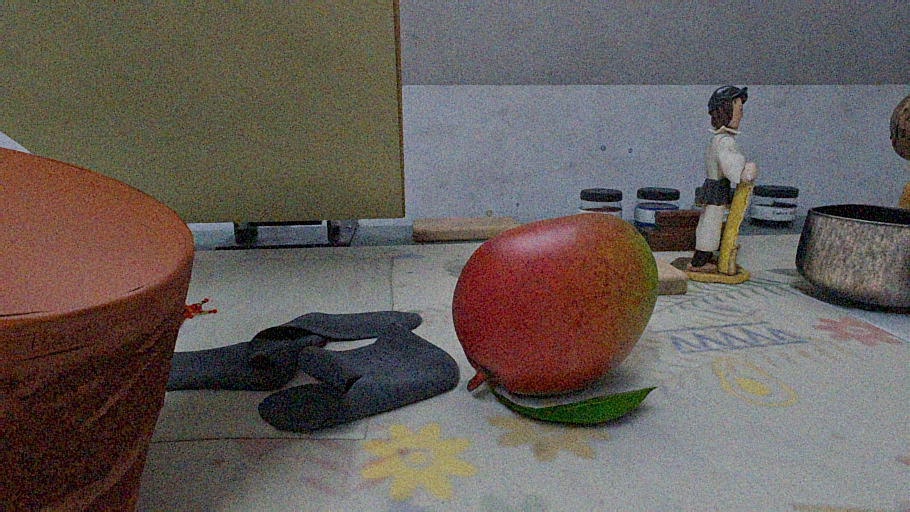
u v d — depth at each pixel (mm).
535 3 739
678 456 271
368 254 672
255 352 370
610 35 790
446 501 240
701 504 237
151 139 462
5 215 163
